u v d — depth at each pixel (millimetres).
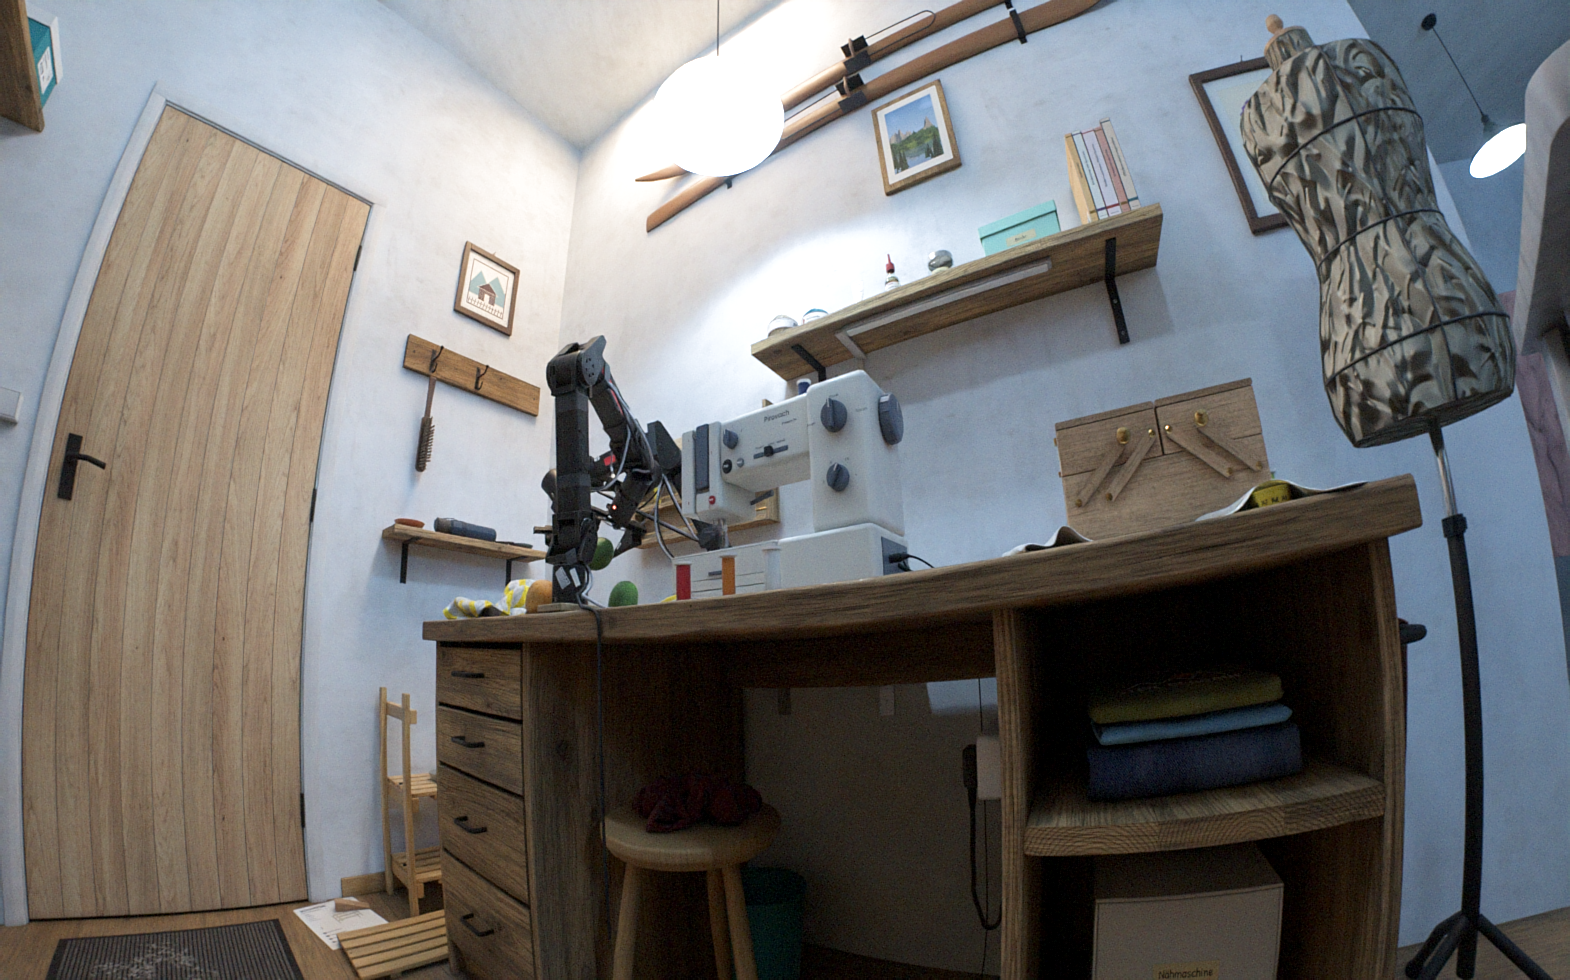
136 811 745
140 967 534
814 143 1630
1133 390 1011
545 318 2267
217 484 1088
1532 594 407
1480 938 348
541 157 2313
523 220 2197
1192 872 425
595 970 883
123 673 788
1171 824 360
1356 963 242
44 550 631
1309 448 768
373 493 1532
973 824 564
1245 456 425
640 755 1096
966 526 1197
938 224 1339
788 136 1649
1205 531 359
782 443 886
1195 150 952
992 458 1183
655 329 1927
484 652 997
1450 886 430
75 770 624
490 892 900
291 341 1314
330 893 1168
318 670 1283
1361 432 511
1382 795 247
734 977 1019
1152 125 1018
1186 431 470
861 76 1560
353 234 1511
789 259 1614
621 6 1844
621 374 2002
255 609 1152
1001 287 1121
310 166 1349
